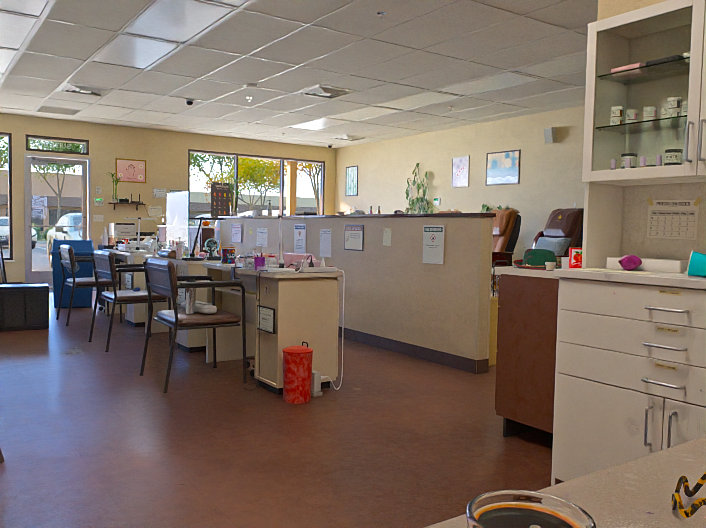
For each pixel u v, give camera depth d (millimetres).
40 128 10229
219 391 4037
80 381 4225
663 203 2524
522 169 9324
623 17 2376
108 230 10855
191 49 6162
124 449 2958
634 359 2212
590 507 645
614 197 2632
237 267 4372
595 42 2474
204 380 4319
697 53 2155
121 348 5385
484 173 9943
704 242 2397
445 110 8995
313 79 7286
